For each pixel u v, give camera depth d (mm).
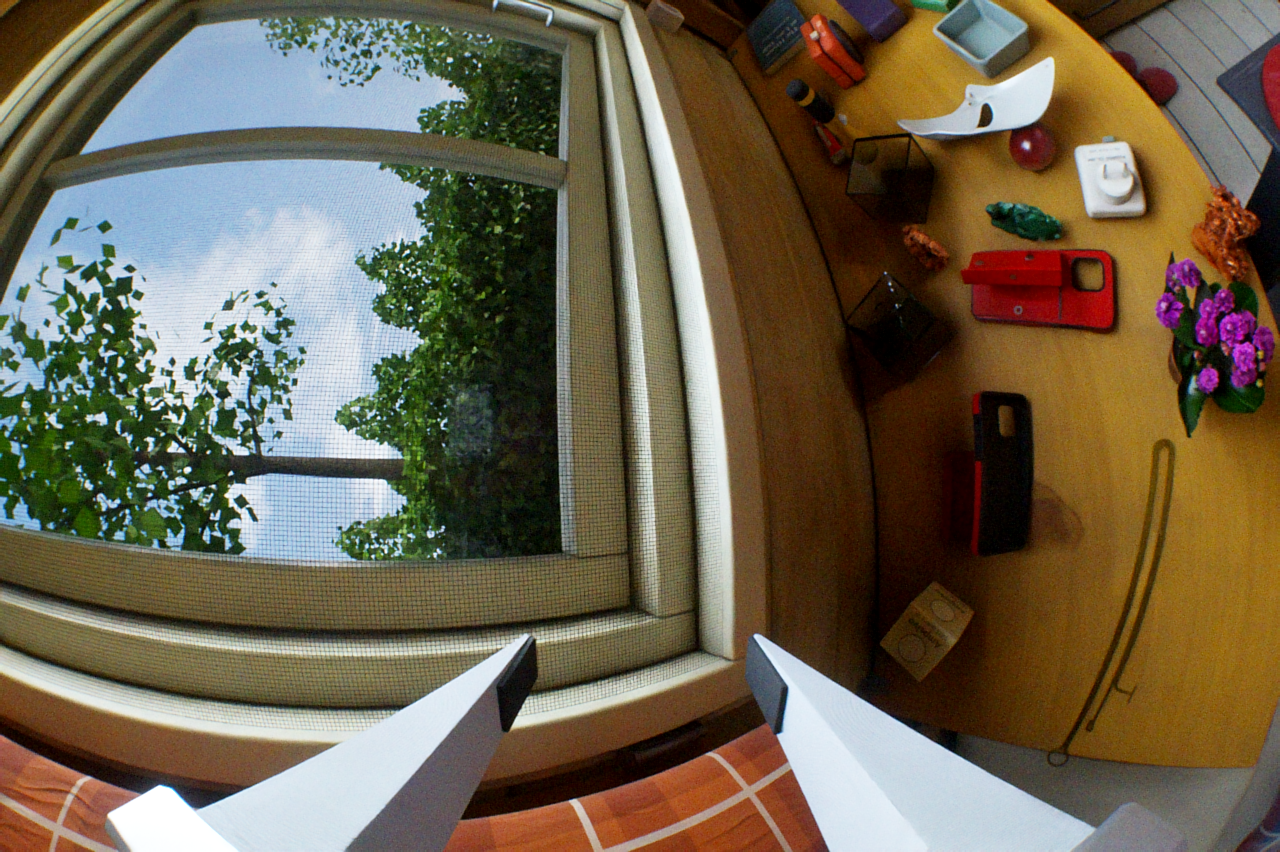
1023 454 207
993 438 217
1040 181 149
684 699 176
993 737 172
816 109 276
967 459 258
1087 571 137
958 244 252
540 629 219
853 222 372
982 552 206
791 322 350
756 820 97
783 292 356
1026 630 180
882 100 282
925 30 184
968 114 182
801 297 378
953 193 241
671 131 269
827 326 388
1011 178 176
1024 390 208
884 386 359
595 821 98
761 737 145
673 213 254
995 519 212
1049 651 152
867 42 263
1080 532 149
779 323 339
